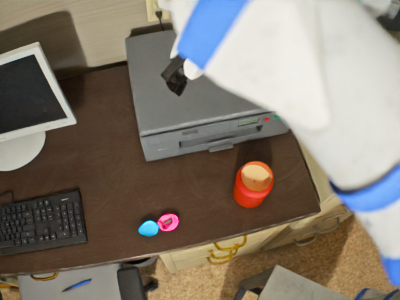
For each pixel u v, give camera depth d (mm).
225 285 1682
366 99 161
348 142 175
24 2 810
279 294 933
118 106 1040
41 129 891
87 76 1090
